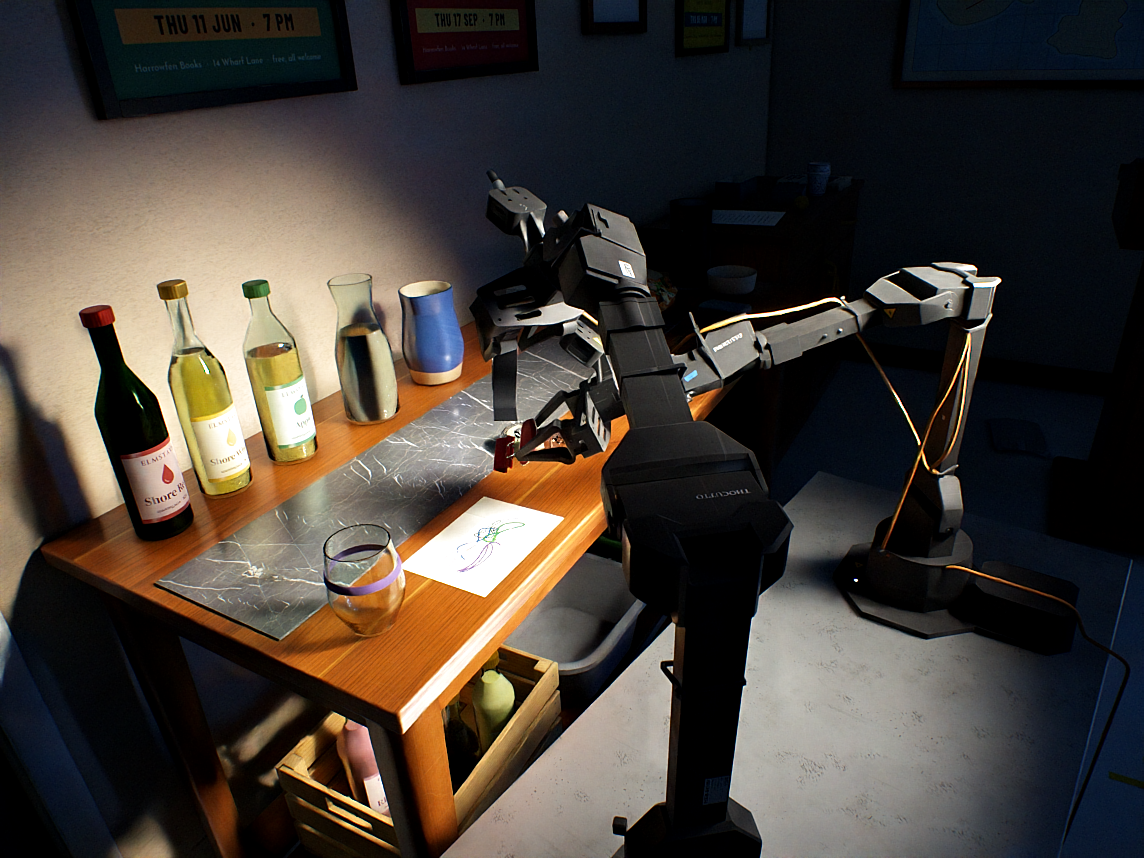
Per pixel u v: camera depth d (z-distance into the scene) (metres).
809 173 2.732
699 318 1.681
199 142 1.114
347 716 0.842
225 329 1.213
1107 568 1.090
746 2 2.891
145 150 1.047
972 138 3.050
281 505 1.064
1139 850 1.429
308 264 1.334
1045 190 2.998
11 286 0.933
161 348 1.124
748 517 0.455
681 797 0.541
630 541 0.444
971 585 1.062
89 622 1.102
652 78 2.347
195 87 1.081
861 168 3.302
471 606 0.854
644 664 0.977
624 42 2.155
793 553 1.167
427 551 0.952
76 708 1.107
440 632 0.818
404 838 0.903
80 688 1.107
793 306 1.761
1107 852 1.431
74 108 0.957
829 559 1.149
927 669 0.940
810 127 3.336
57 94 0.937
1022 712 0.871
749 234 2.276
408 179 1.509
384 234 1.481
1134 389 2.135
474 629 0.819
